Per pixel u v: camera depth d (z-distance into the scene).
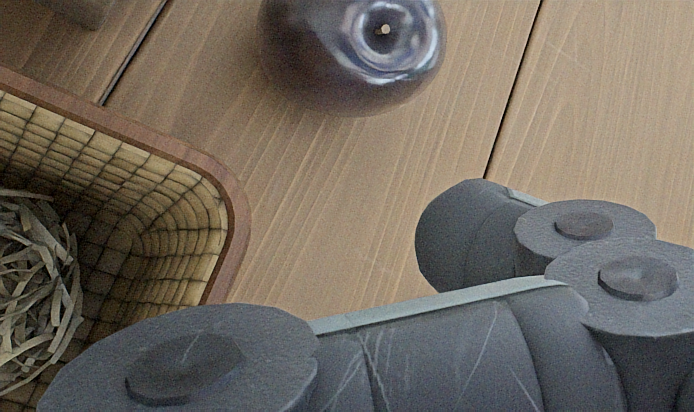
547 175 0.359
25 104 0.173
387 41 0.259
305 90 0.254
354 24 0.245
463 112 0.337
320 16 0.243
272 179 0.275
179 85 0.262
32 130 0.183
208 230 0.199
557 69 0.380
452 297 0.058
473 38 0.351
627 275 0.061
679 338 0.054
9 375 0.181
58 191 0.219
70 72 0.241
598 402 0.052
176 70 0.263
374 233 0.296
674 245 0.067
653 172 0.407
